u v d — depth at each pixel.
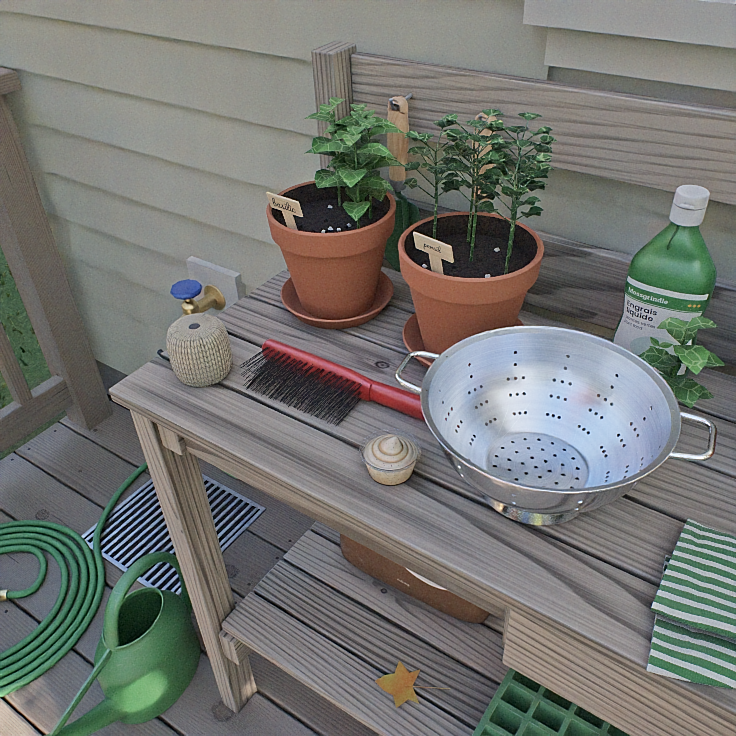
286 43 1.099
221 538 1.719
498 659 1.146
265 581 1.276
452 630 1.189
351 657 1.157
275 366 0.872
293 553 1.322
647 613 0.631
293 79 1.136
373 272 0.962
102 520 1.751
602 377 0.761
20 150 1.597
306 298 0.982
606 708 0.678
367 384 0.845
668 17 0.752
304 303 0.997
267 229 1.352
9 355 1.775
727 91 0.807
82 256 1.797
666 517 0.713
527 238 0.875
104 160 1.537
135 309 1.790
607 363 0.753
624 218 0.949
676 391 0.747
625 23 0.778
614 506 0.726
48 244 1.732
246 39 1.139
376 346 0.953
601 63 0.842
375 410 0.853
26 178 1.631
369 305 1.007
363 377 0.851
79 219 1.711
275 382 0.864
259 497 1.819
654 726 0.650
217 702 1.406
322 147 0.872
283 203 0.872
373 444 0.765
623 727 0.679
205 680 1.442
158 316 1.746
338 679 1.129
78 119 1.506
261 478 0.861
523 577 0.664
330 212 0.988
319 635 1.190
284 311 1.026
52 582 1.638
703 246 0.764
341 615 1.218
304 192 1.003
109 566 1.668
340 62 0.991
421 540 0.701
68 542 1.707
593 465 0.737
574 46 0.849
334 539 1.344
